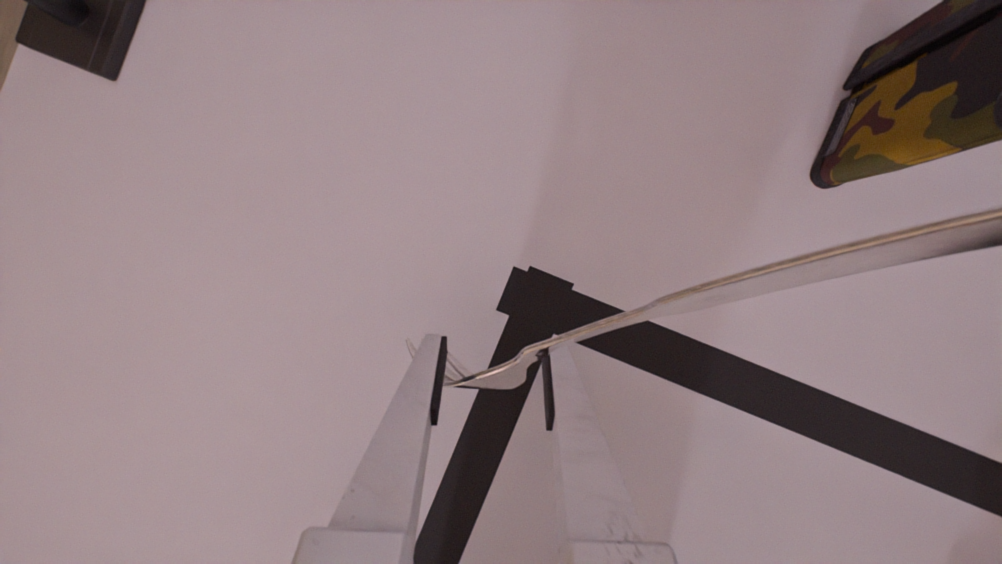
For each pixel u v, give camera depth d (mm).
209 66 325
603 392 315
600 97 314
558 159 315
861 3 306
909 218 306
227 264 325
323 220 322
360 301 321
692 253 312
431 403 156
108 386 329
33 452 332
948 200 305
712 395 312
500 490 318
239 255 325
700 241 312
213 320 326
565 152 315
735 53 310
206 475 327
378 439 142
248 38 323
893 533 308
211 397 326
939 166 305
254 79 323
